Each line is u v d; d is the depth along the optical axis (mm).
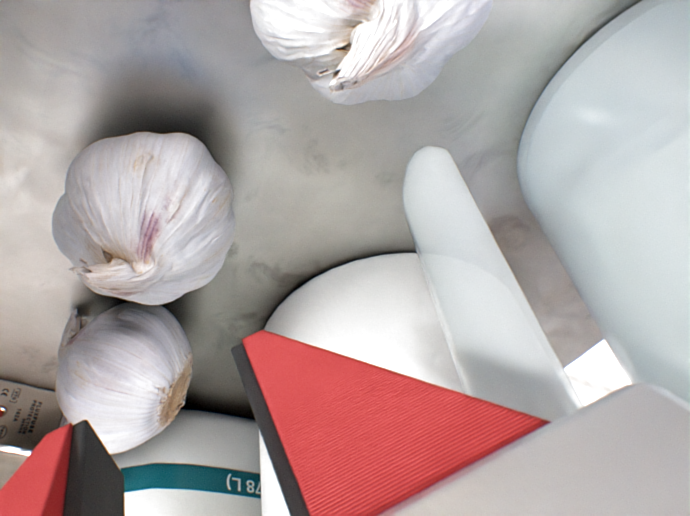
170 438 231
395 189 179
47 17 137
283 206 180
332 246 193
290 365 63
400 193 180
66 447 67
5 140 158
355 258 198
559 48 152
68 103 152
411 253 195
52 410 228
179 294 150
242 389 245
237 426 246
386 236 192
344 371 58
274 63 148
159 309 192
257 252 192
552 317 227
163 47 143
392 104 159
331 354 62
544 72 156
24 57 143
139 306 190
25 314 204
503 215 189
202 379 238
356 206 182
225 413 256
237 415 258
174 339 185
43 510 56
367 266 191
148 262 132
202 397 247
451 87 157
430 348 161
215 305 209
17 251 184
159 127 158
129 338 172
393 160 171
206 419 242
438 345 162
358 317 176
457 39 109
